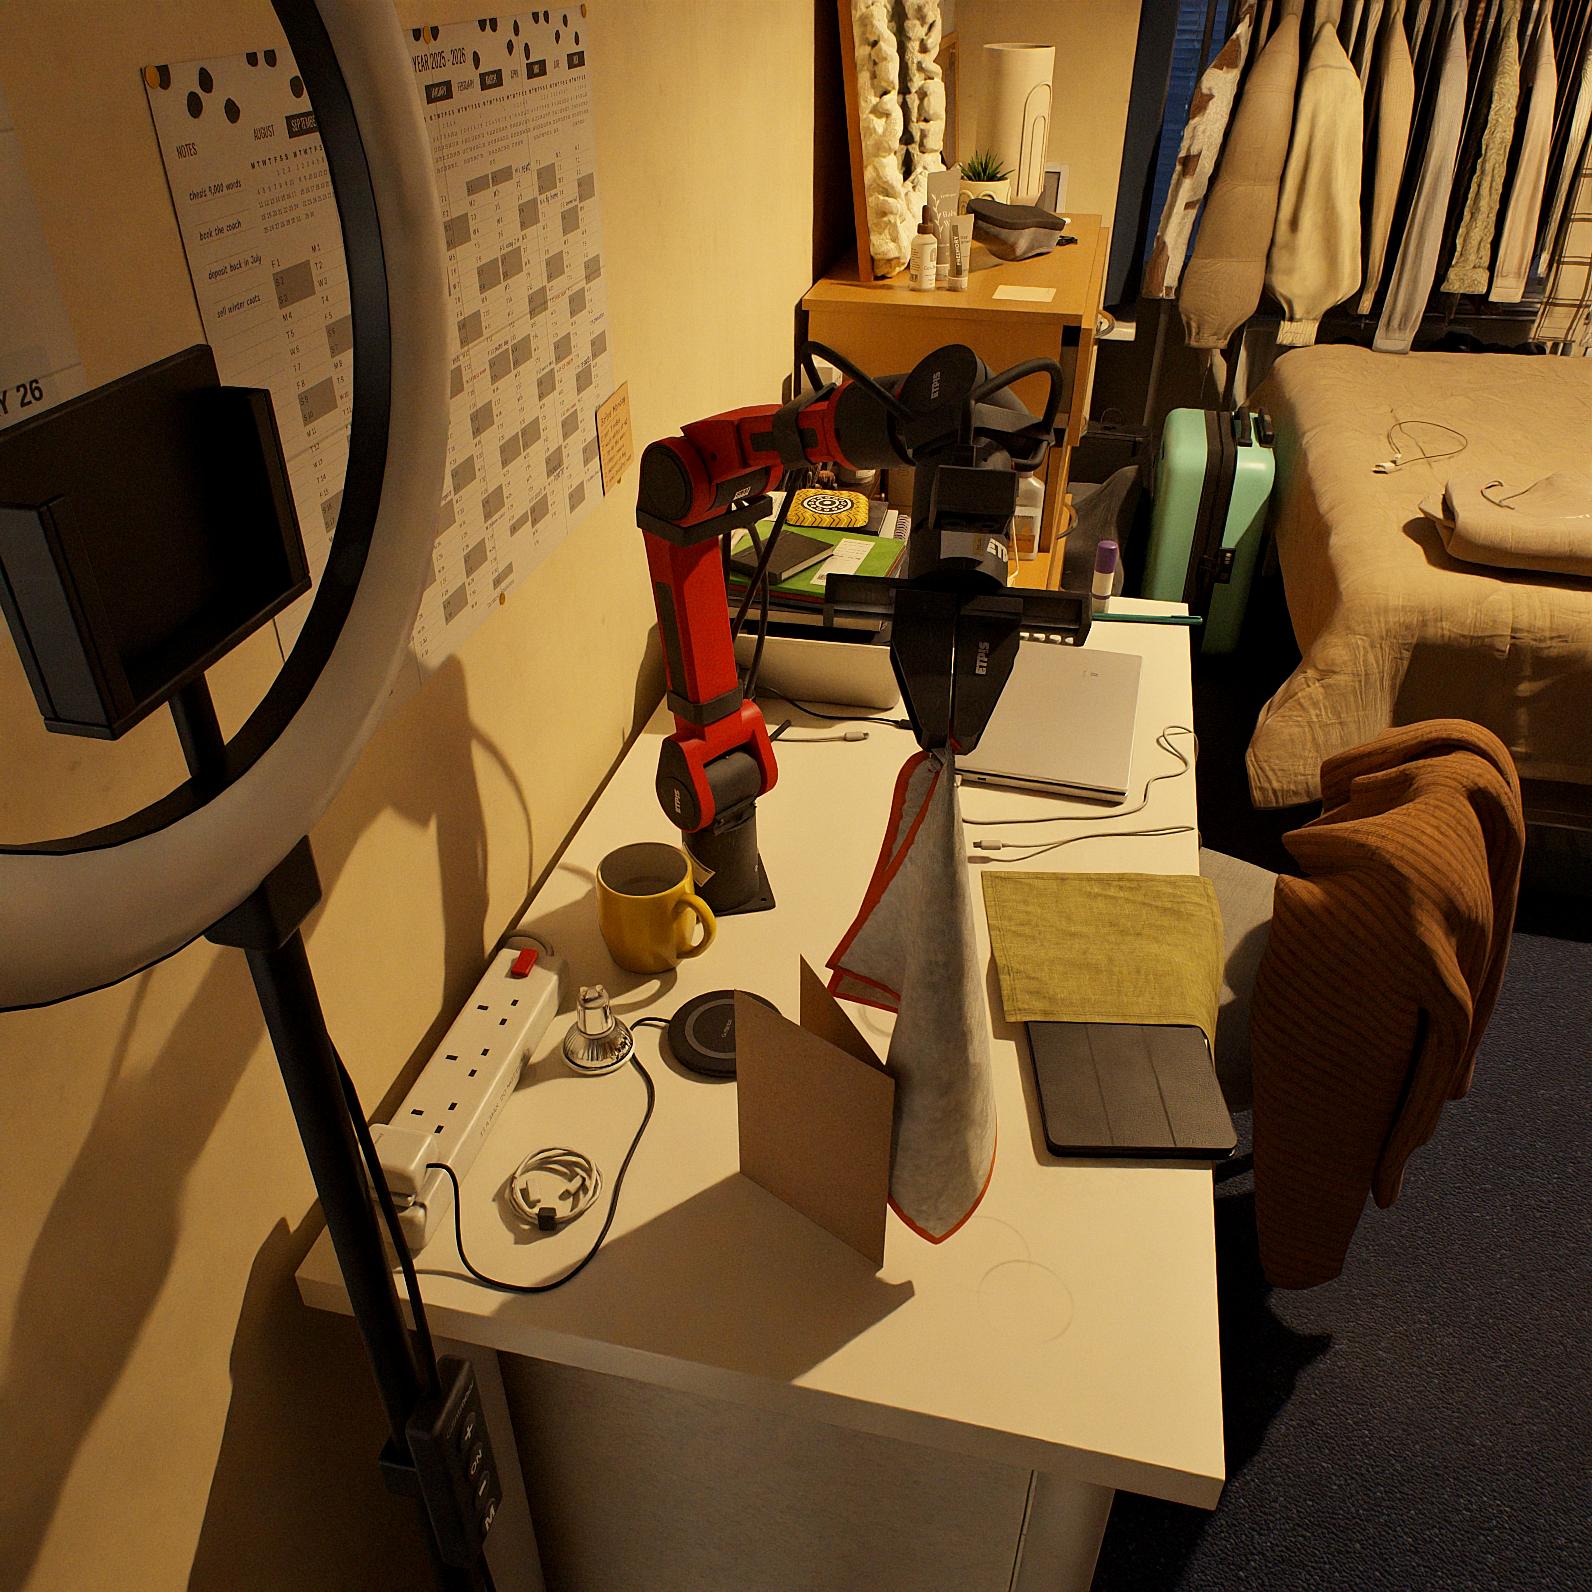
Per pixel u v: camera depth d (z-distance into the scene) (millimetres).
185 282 679
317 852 874
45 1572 701
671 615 1052
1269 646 3222
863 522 1608
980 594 734
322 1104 401
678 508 957
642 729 1531
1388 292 3137
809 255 2056
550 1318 841
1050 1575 905
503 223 1019
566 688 1278
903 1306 849
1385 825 1223
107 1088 700
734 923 1174
